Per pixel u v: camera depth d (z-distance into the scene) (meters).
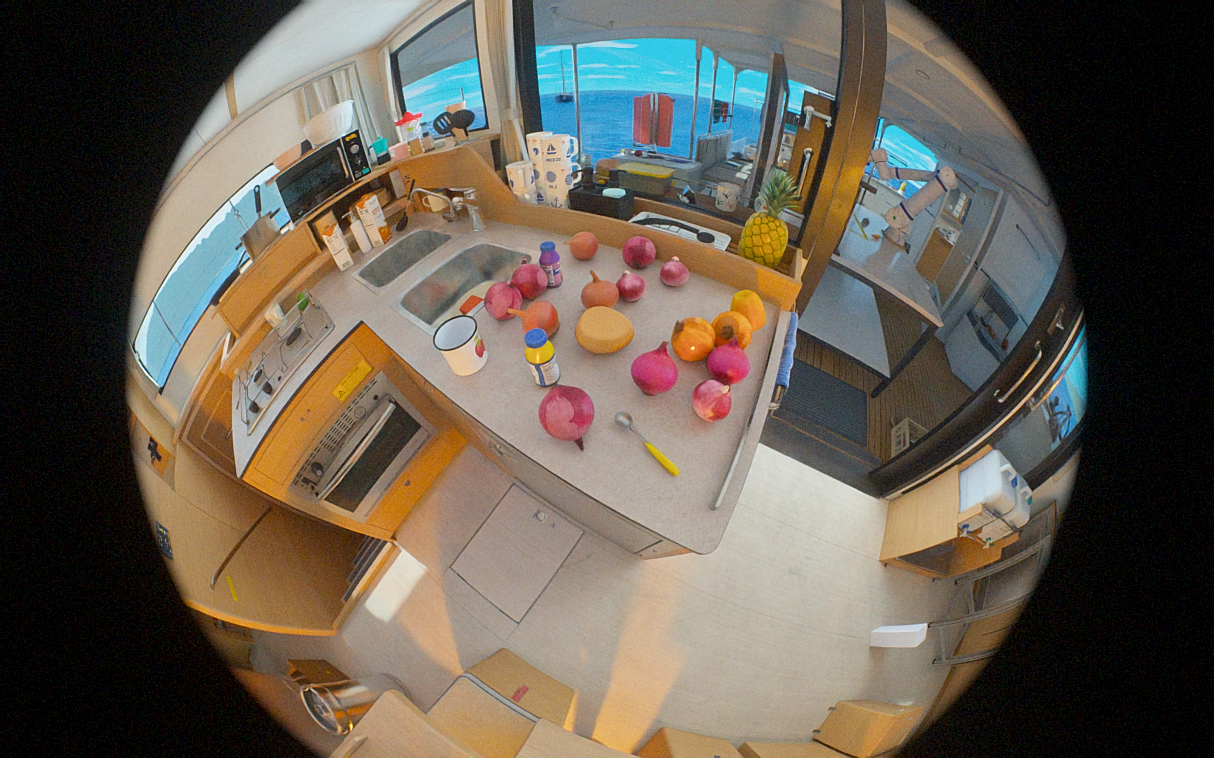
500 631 0.847
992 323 1.139
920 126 0.961
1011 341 0.939
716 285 0.658
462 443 1.292
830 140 0.420
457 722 0.339
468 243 0.828
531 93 0.694
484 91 0.716
